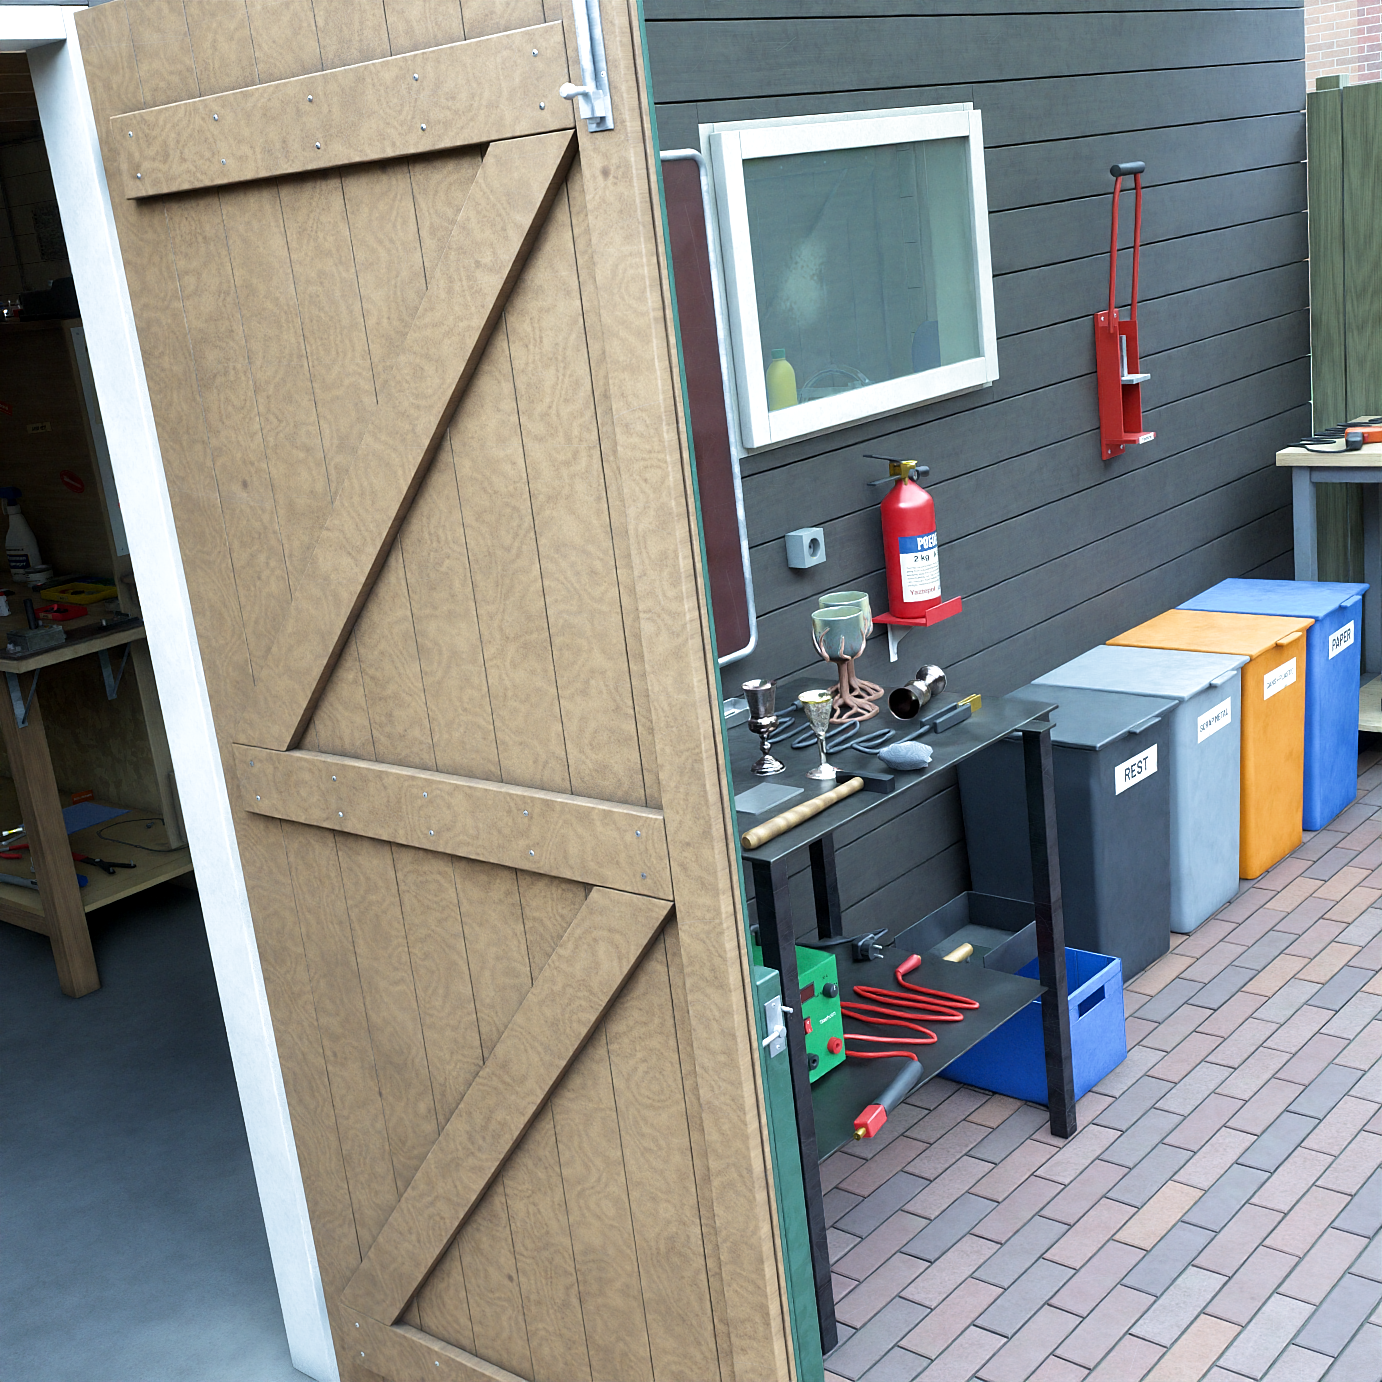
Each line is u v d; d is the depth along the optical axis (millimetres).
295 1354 2886
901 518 3624
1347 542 5324
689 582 1854
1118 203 4330
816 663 3604
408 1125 2487
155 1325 3066
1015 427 4078
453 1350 2555
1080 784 3698
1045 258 4106
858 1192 3206
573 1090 2229
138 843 4903
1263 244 4938
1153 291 4500
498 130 1838
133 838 4951
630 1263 2252
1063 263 4167
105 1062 4100
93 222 2379
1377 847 4440
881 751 2855
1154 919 3930
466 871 2246
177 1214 3411
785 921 2596
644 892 2015
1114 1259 2927
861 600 3213
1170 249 4545
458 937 2295
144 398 2428
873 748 2980
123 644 4497
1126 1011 3755
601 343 1855
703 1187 2121
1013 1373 2683
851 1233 3089
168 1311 3102
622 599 1938
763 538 3440
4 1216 3483
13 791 5546
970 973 3317
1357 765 5012
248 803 2485
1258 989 3783
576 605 1987
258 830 2525
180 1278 3197
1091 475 4354
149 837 4942
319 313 2130
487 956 2267
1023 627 4183
